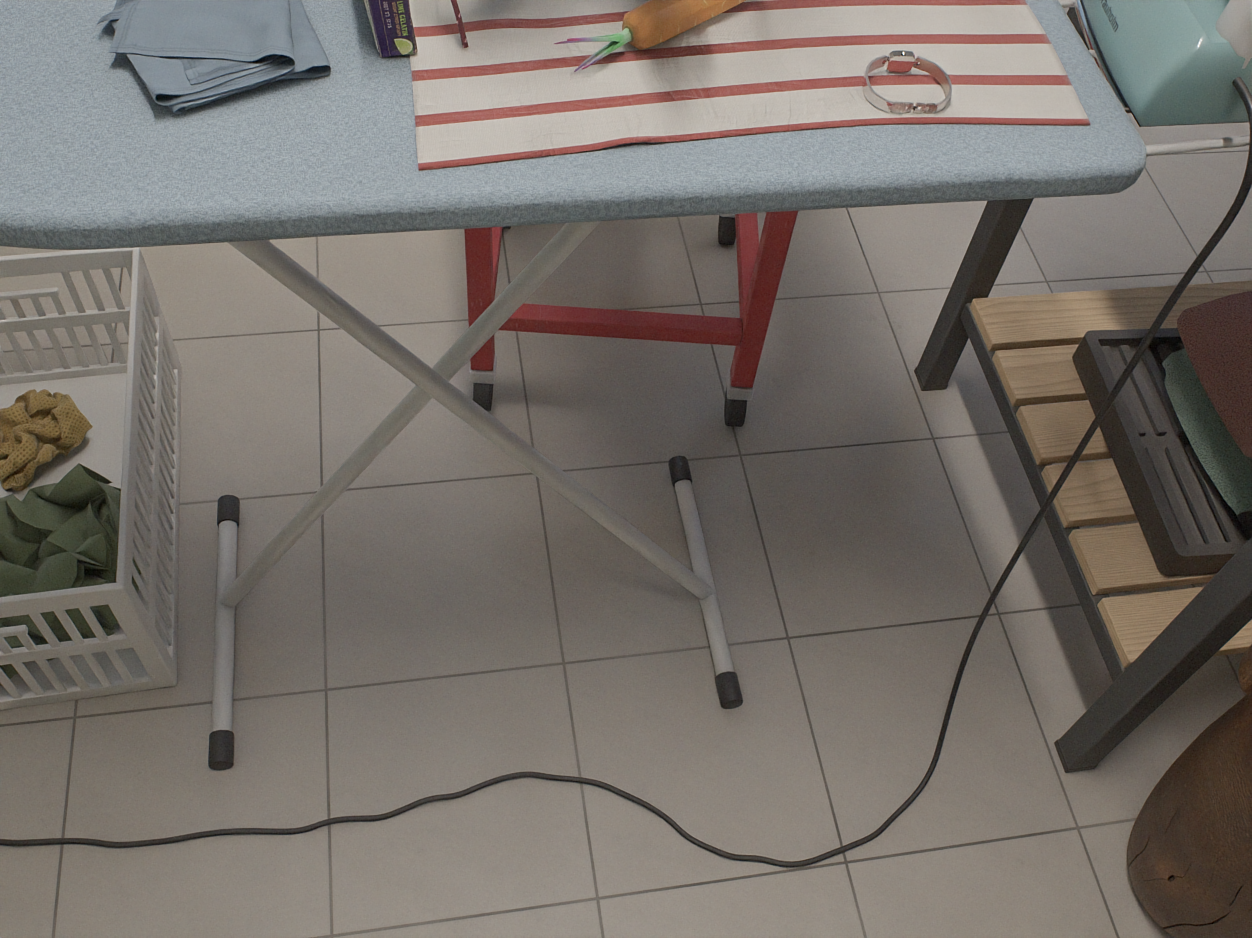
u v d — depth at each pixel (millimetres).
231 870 1363
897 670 1578
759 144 816
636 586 1619
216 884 1353
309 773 1436
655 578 1629
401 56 840
